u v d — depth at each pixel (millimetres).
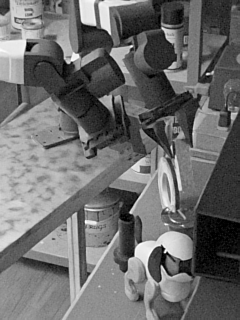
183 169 1507
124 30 1432
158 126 1418
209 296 445
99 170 1866
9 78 1358
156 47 1374
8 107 4143
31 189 1801
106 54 1371
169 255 1394
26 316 2831
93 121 1429
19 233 1664
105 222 2903
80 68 1358
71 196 1778
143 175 2665
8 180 1832
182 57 2533
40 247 2965
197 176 1913
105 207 2864
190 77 2374
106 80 1364
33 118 2077
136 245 1691
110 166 1884
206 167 1946
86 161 1899
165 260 1404
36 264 3073
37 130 2025
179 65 2438
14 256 1662
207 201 443
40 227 1713
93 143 1451
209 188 453
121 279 1599
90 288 1577
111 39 1686
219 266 463
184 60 2514
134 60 1413
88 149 1463
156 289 1442
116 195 2896
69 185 1814
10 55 1336
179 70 2446
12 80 1357
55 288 2956
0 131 2022
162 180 1772
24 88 3070
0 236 1656
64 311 2852
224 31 2671
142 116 1496
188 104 1427
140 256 1499
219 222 498
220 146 1953
